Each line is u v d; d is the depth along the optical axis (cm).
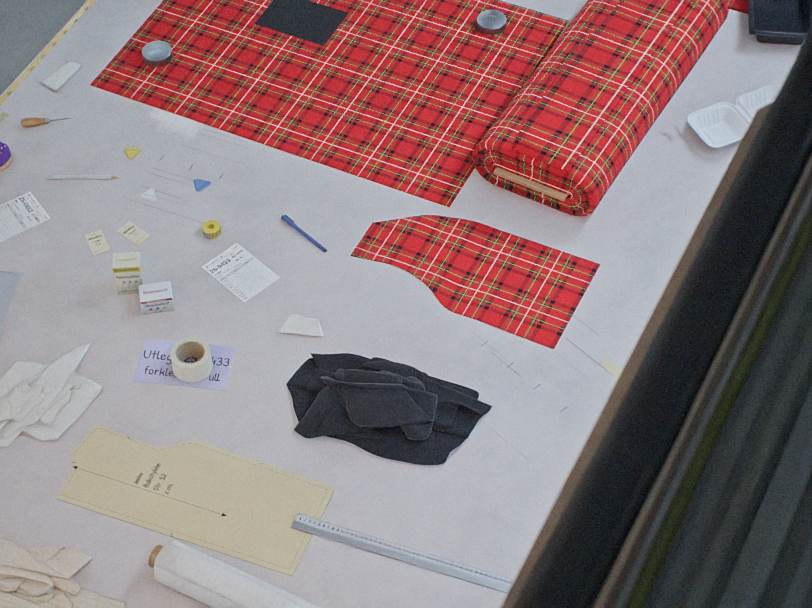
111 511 350.1
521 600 94.7
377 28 442.0
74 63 435.1
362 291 386.2
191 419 364.5
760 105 421.0
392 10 446.4
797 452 104.1
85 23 445.7
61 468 357.2
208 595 329.9
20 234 399.2
